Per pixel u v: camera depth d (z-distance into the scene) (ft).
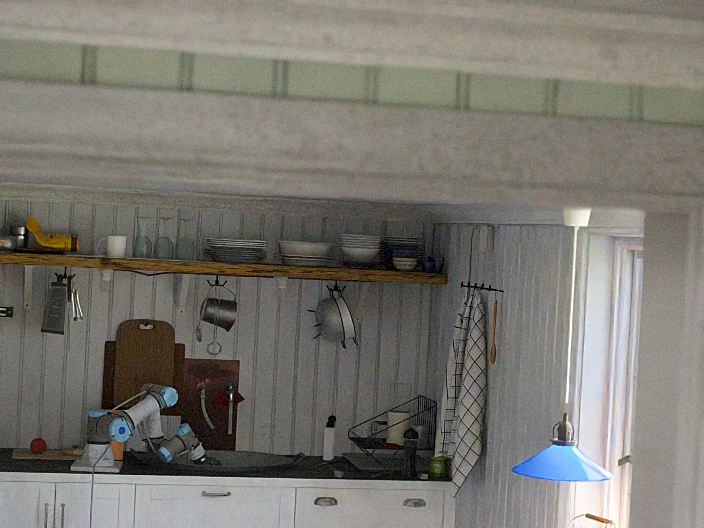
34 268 21.029
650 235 6.539
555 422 16.464
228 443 21.584
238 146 5.749
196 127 5.714
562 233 16.539
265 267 20.657
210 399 21.521
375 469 20.520
